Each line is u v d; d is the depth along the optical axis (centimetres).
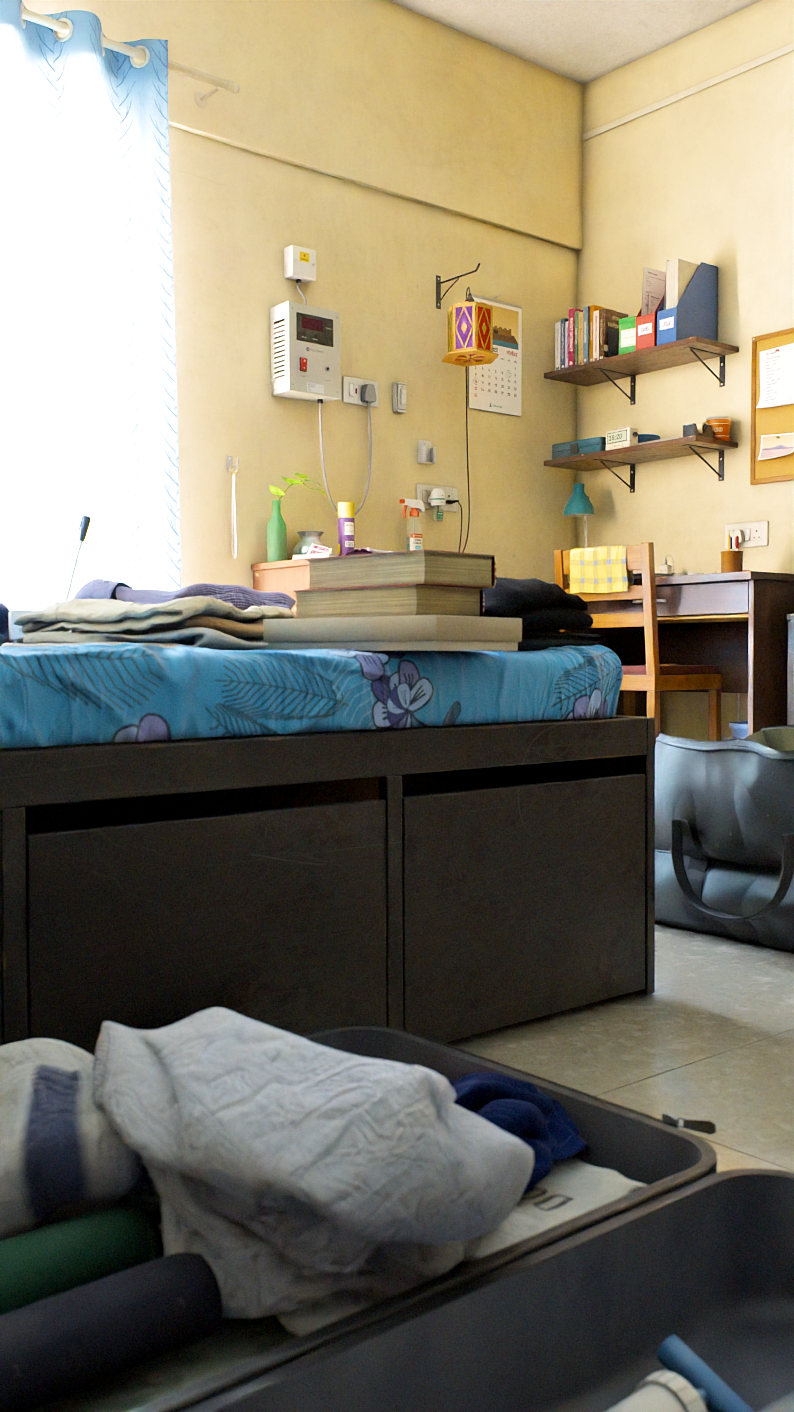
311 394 414.6
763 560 447.0
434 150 456.0
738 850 211.1
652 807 182.5
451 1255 82.6
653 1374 78.3
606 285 498.8
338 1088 78.0
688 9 448.6
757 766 206.2
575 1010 175.7
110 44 361.9
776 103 439.6
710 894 216.7
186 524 396.3
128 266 372.8
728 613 393.2
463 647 152.2
